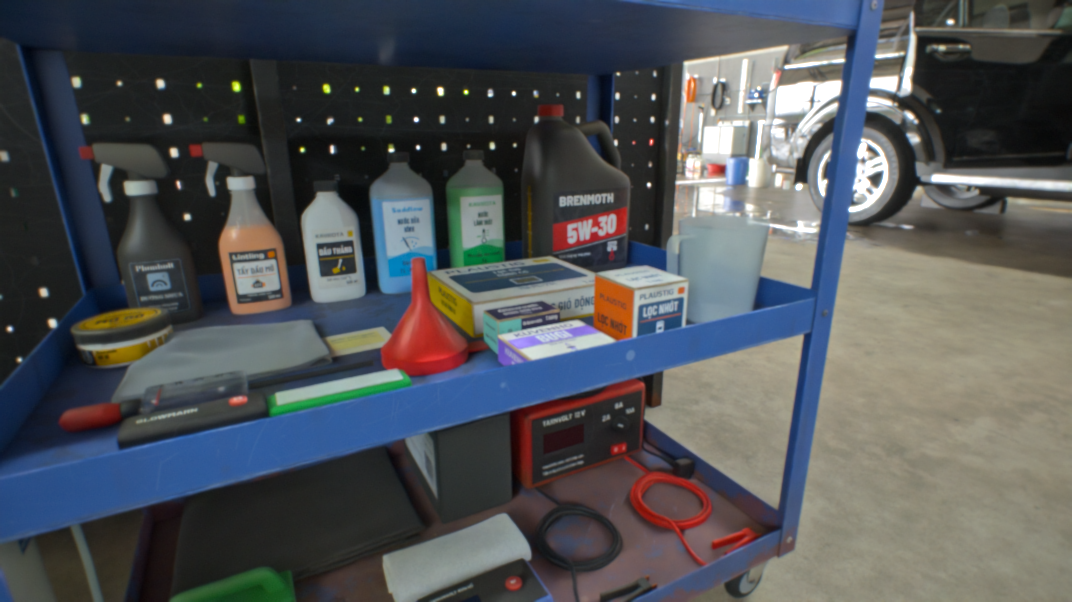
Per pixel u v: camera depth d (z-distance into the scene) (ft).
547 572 2.656
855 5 1.999
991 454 4.167
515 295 2.401
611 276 2.223
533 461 3.166
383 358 2.038
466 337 2.349
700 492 3.186
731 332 2.149
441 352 1.999
